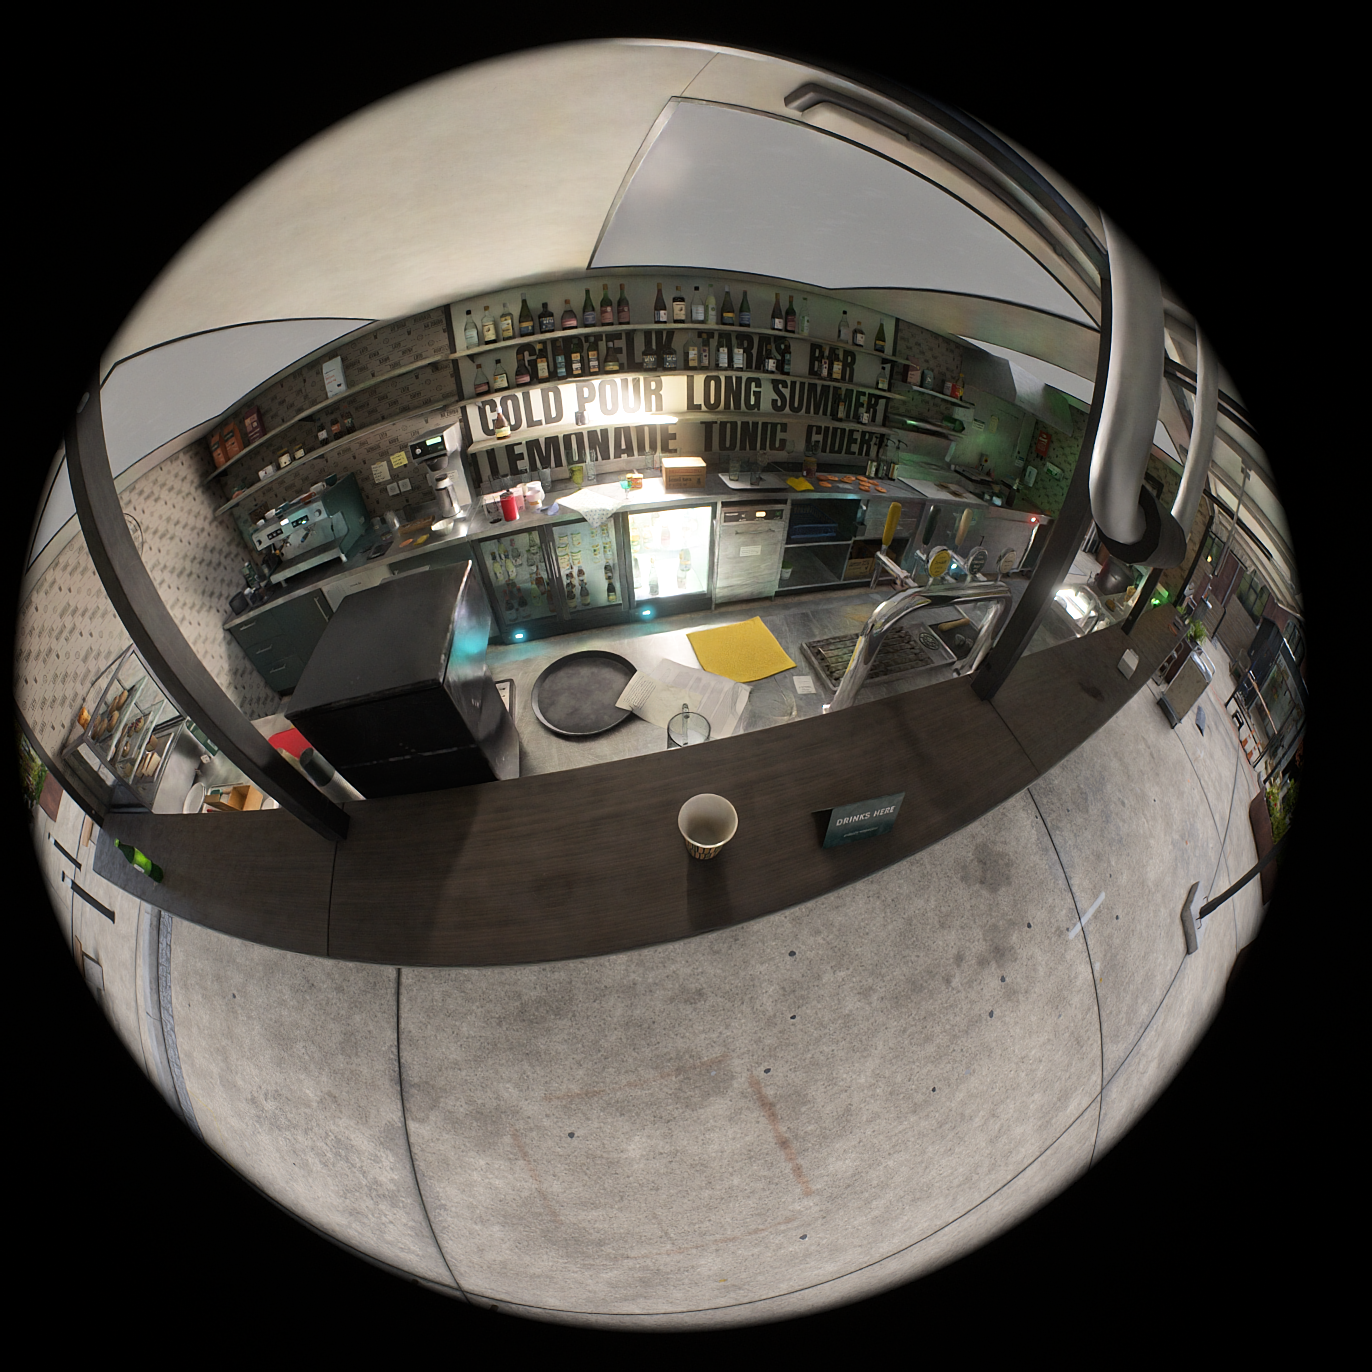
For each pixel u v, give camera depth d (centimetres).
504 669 125.0
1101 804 150.9
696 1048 111.1
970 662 108.6
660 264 136.1
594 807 71.2
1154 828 120.5
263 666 211.7
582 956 53.5
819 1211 42.6
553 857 64.5
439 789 78.0
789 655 125.6
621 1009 123.3
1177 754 151.5
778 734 81.0
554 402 213.1
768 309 184.3
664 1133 84.0
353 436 166.8
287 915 49.1
